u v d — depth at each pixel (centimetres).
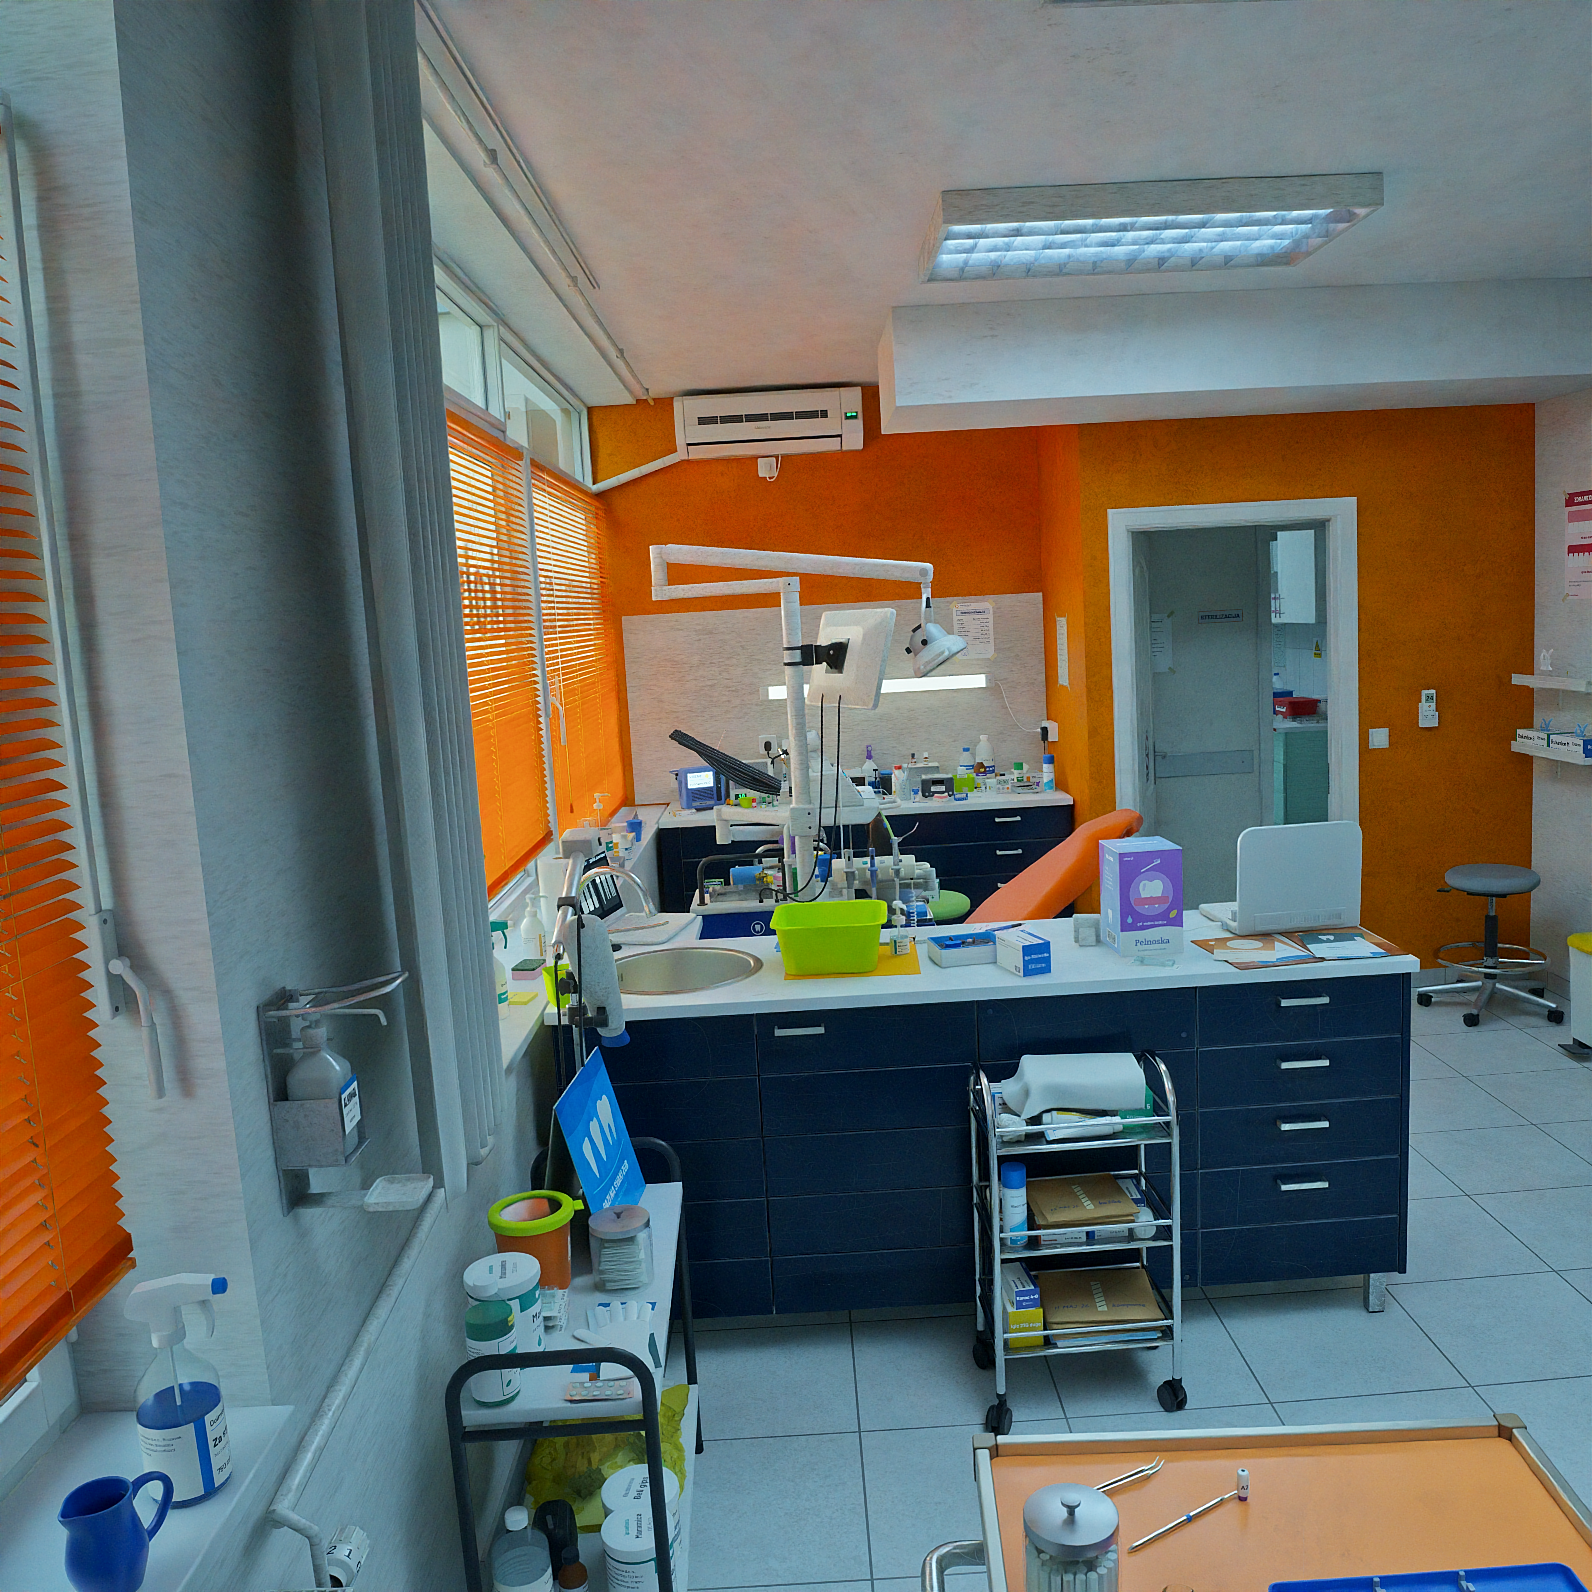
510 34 226.6
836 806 399.0
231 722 155.0
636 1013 297.1
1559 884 539.4
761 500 624.1
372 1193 164.6
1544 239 403.0
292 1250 163.0
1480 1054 481.7
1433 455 537.4
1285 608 845.7
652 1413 191.3
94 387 138.2
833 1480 266.3
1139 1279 295.3
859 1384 299.7
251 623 162.4
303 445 183.4
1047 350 458.7
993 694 636.6
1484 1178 381.7
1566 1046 471.6
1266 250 375.5
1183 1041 301.1
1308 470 537.7
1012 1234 274.3
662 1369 202.6
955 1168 304.4
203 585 149.4
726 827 434.0
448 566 197.9
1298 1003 297.2
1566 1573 117.5
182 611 143.8
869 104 269.4
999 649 633.8
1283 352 459.6
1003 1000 299.3
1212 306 457.3
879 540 627.1
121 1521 120.8
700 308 442.4
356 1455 179.4
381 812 209.3
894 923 327.0
